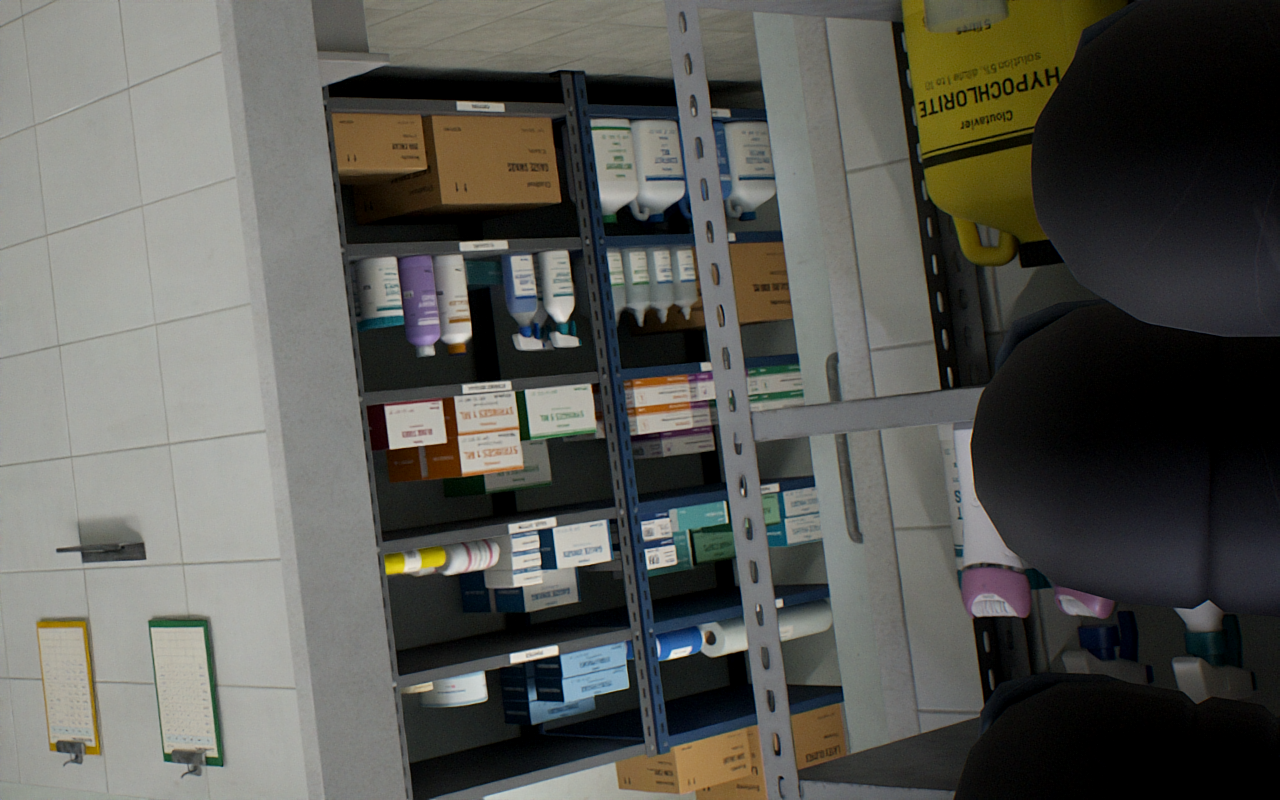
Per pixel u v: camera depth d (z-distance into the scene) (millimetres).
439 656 5001
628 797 5745
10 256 3627
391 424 4769
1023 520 128
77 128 3424
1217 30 104
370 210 5201
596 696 5714
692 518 5374
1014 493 128
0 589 3726
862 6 1980
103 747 3475
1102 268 109
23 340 3608
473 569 4915
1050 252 1840
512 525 4949
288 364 3042
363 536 3092
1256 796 126
